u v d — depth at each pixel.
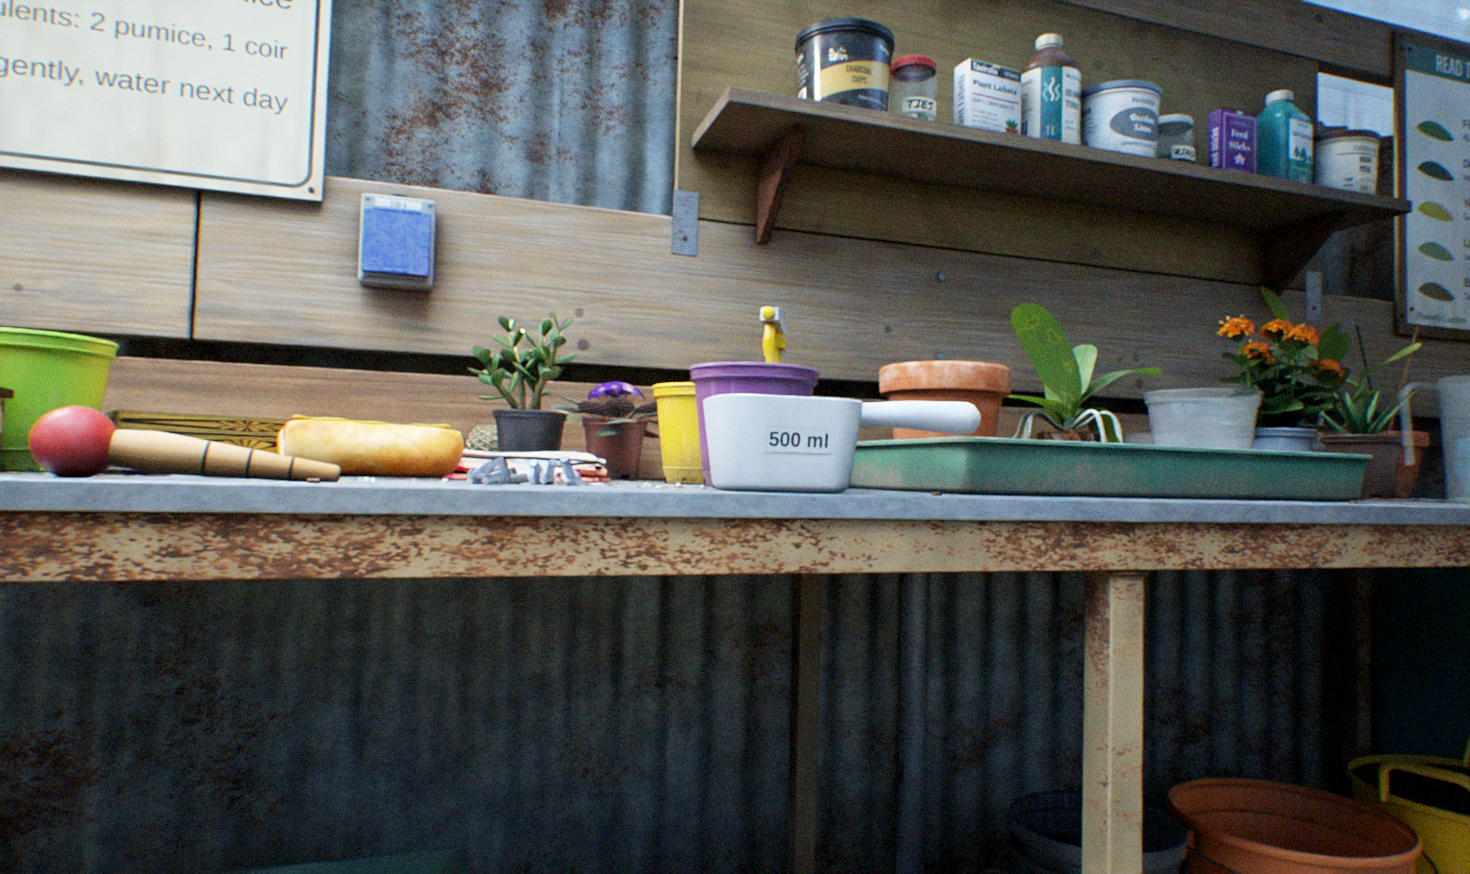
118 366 1.153
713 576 1.541
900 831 1.583
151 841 1.259
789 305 1.480
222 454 0.592
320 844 1.333
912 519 0.690
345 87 1.383
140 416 0.782
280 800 1.311
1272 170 1.656
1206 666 1.854
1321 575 1.964
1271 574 1.935
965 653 1.688
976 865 1.669
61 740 1.239
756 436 0.657
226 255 1.221
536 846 1.432
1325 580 1.983
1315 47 1.872
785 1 1.495
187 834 1.284
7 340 0.691
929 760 1.652
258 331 1.231
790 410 0.662
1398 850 1.156
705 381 0.803
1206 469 0.879
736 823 1.527
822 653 1.587
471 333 1.319
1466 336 1.973
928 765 1.652
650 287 1.406
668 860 1.503
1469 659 1.676
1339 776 1.968
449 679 1.390
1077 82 1.492
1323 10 1.883
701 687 1.517
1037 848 0.990
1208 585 1.864
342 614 1.345
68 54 1.158
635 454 1.216
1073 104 1.484
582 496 0.610
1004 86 1.463
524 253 1.347
